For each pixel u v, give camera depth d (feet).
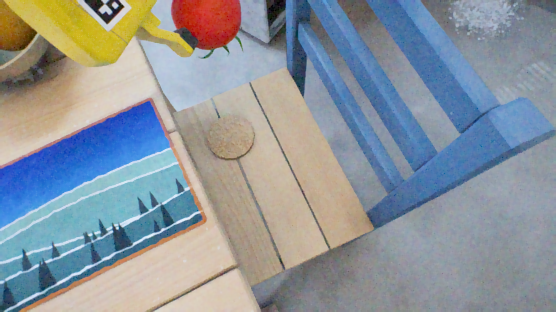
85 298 1.132
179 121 2.437
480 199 3.563
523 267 3.320
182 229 1.186
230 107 2.451
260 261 2.078
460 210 3.538
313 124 2.365
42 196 1.260
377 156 1.667
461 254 3.392
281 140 2.339
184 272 1.141
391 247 3.457
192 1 0.889
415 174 1.311
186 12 0.895
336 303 3.313
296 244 2.098
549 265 3.317
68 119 1.368
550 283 3.267
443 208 3.555
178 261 1.154
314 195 2.195
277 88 2.480
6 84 1.443
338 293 3.342
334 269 3.419
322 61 1.866
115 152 1.302
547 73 4.004
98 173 1.277
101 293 1.134
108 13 0.724
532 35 4.189
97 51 0.714
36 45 1.270
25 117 1.383
